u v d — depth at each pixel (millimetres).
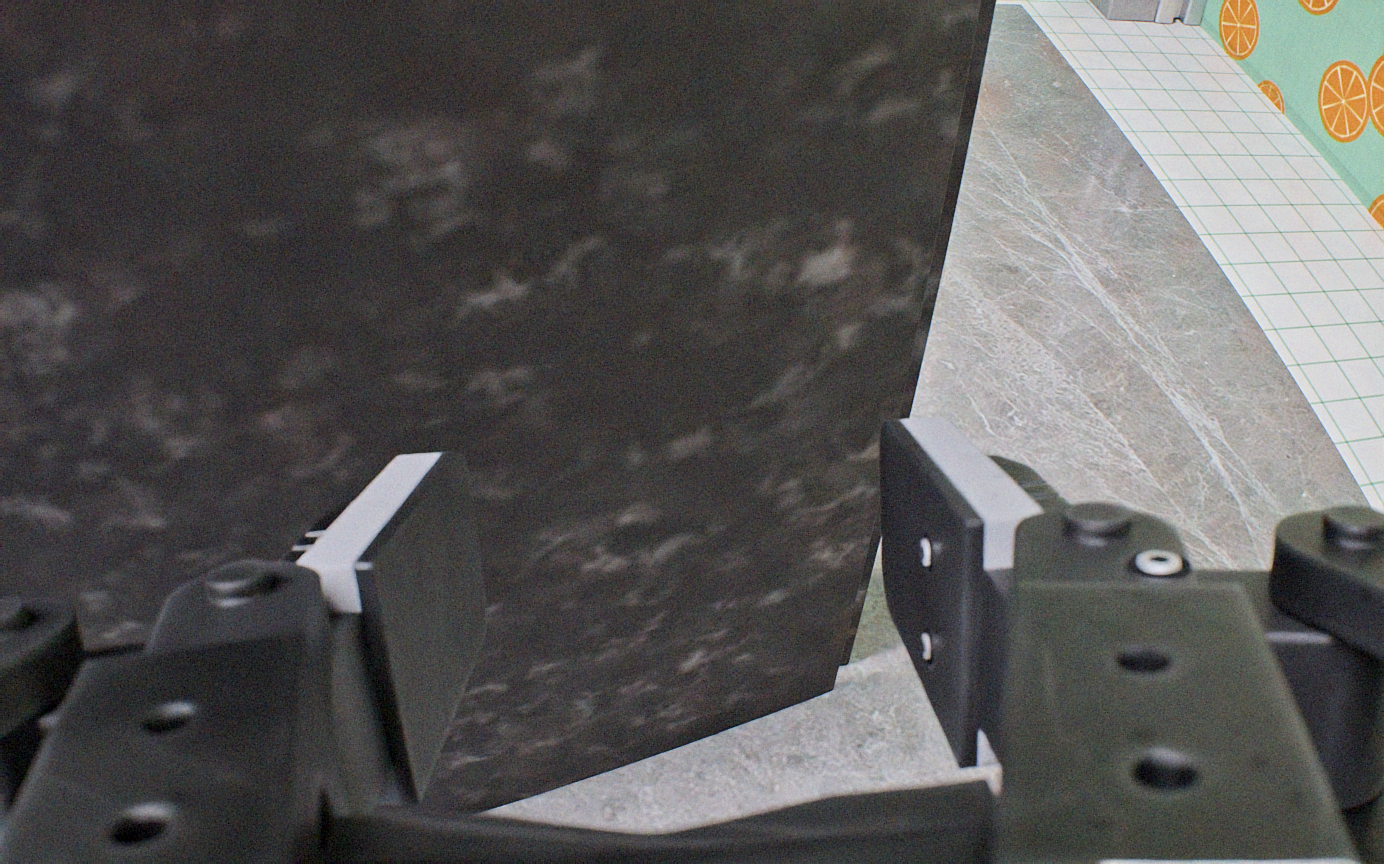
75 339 140
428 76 135
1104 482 405
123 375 149
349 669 76
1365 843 61
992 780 324
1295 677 63
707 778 325
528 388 187
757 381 212
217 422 163
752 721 339
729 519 245
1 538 161
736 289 190
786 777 326
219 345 152
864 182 184
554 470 206
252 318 152
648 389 200
